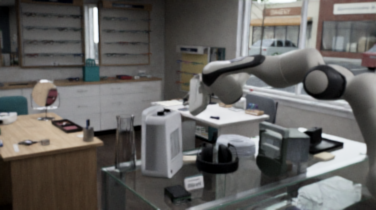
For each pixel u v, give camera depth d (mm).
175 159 1361
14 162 2178
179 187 1188
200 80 1561
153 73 6077
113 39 5550
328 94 1060
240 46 4794
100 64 5484
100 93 5192
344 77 1050
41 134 2605
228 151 1382
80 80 5192
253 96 4046
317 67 1076
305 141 1520
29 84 4679
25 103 3674
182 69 5733
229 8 4803
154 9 5893
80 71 5364
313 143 1706
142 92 5581
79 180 2434
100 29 5396
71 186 2409
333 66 1098
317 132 1734
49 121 2987
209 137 5016
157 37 6009
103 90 5210
